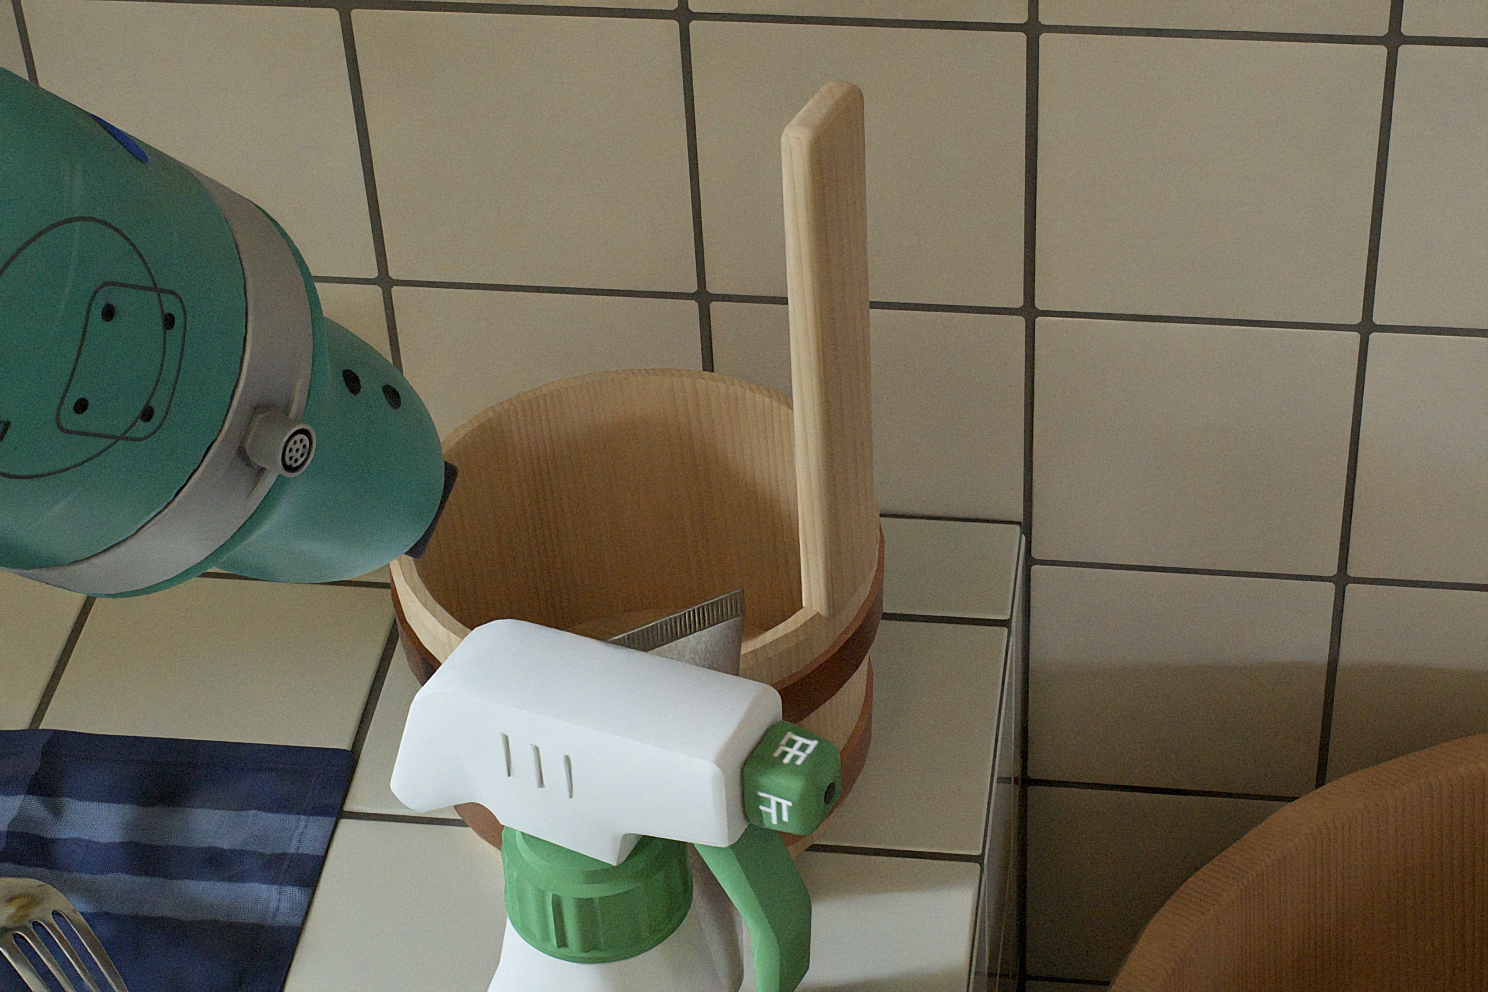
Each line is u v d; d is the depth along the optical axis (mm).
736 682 614
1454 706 1046
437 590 904
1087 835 1108
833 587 841
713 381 924
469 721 626
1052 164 931
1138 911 1129
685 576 966
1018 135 927
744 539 950
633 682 618
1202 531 1012
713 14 915
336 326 593
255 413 540
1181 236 941
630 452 941
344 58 942
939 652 972
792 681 848
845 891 898
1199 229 938
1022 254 954
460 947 889
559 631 634
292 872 913
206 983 882
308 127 960
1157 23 896
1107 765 1085
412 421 590
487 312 996
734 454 934
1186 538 1015
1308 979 1001
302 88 951
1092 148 925
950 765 935
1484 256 931
